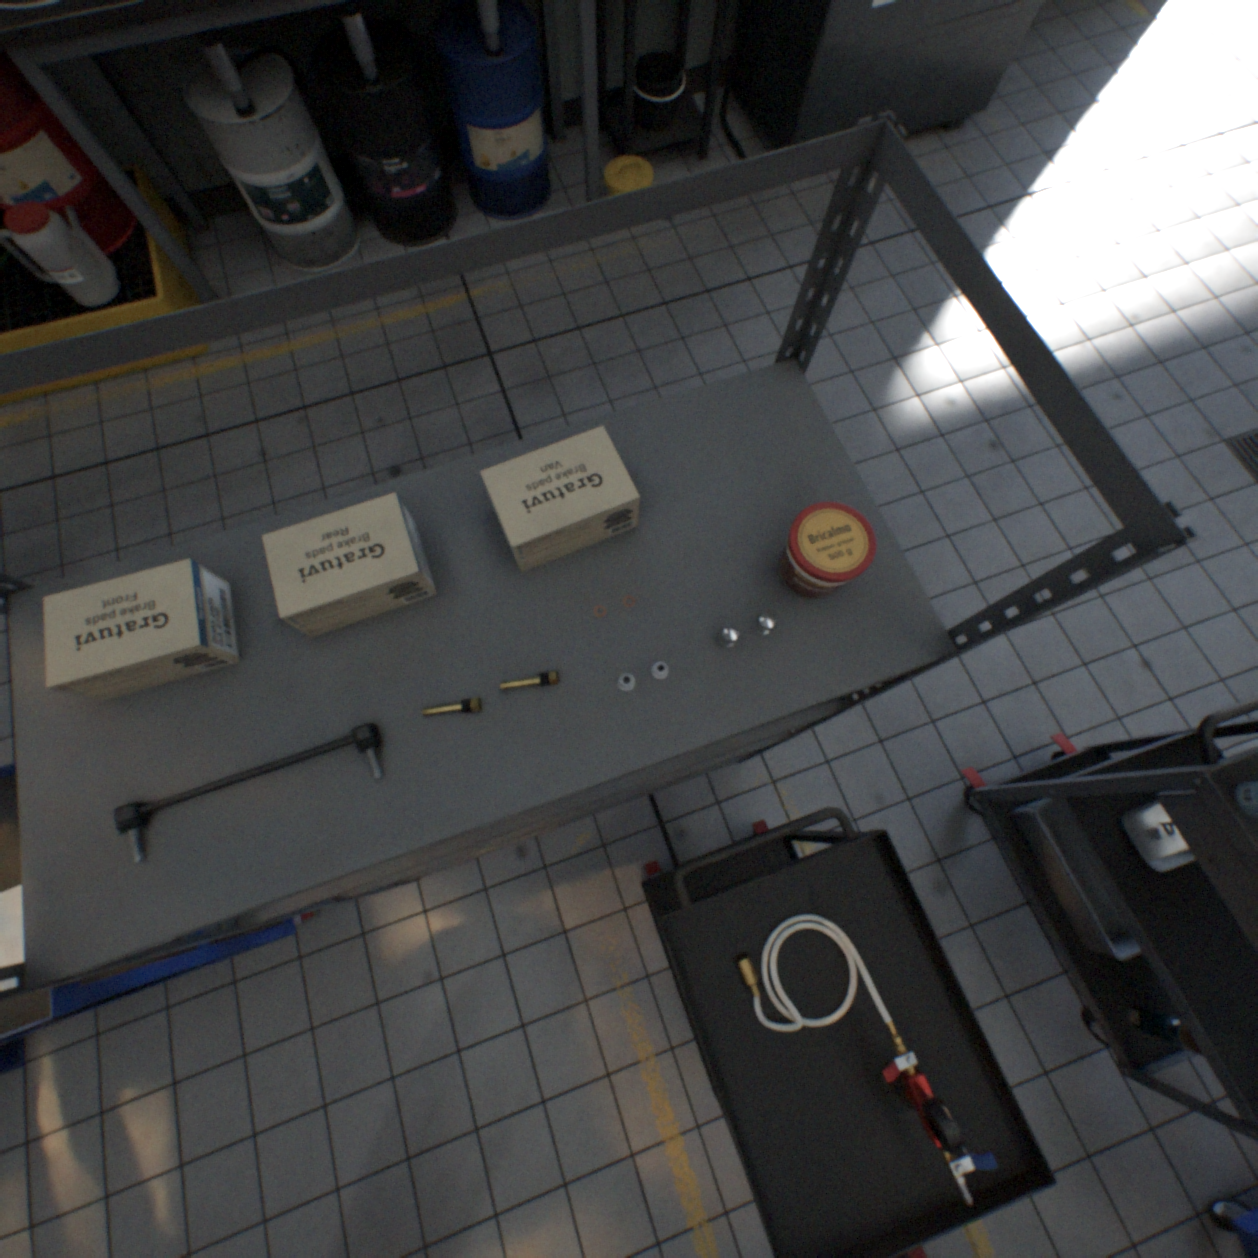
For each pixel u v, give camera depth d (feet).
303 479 7.626
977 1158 2.880
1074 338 8.168
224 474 7.661
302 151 7.434
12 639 2.559
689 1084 5.579
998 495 7.450
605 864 6.183
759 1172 3.200
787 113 8.516
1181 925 4.598
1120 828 4.815
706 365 8.105
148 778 2.375
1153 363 8.023
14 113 6.383
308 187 7.725
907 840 6.220
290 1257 5.235
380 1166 5.417
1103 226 8.769
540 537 2.416
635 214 1.977
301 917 5.744
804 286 2.557
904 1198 3.163
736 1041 3.384
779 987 3.423
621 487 2.465
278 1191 5.374
